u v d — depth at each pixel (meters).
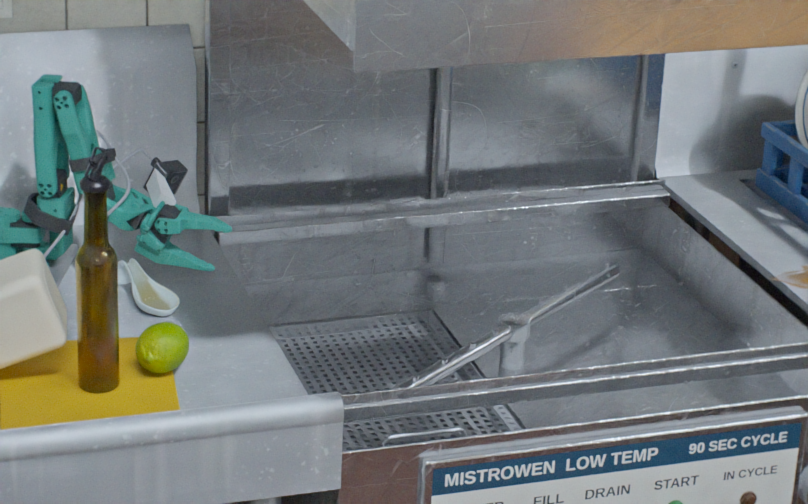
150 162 2.693
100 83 2.627
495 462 2.222
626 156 2.911
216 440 2.068
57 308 2.227
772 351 2.382
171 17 2.678
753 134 2.985
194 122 2.691
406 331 2.722
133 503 2.066
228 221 2.686
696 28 2.101
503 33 2.031
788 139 2.812
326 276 2.824
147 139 2.678
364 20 1.976
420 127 2.785
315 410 2.094
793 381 2.561
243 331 2.387
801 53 2.957
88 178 2.138
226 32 2.621
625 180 2.926
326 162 2.760
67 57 2.621
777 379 2.589
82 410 2.181
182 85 2.665
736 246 2.709
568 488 2.268
